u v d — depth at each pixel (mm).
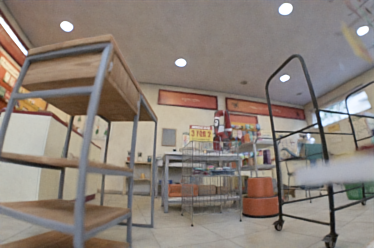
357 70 3673
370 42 2671
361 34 2534
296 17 2504
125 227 1237
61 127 1471
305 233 943
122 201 2637
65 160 508
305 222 1185
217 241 996
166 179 2049
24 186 1043
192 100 4880
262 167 2180
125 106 895
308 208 1677
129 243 783
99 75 583
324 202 1850
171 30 2962
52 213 523
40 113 1253
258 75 4330
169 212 1970
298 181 297
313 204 1850
